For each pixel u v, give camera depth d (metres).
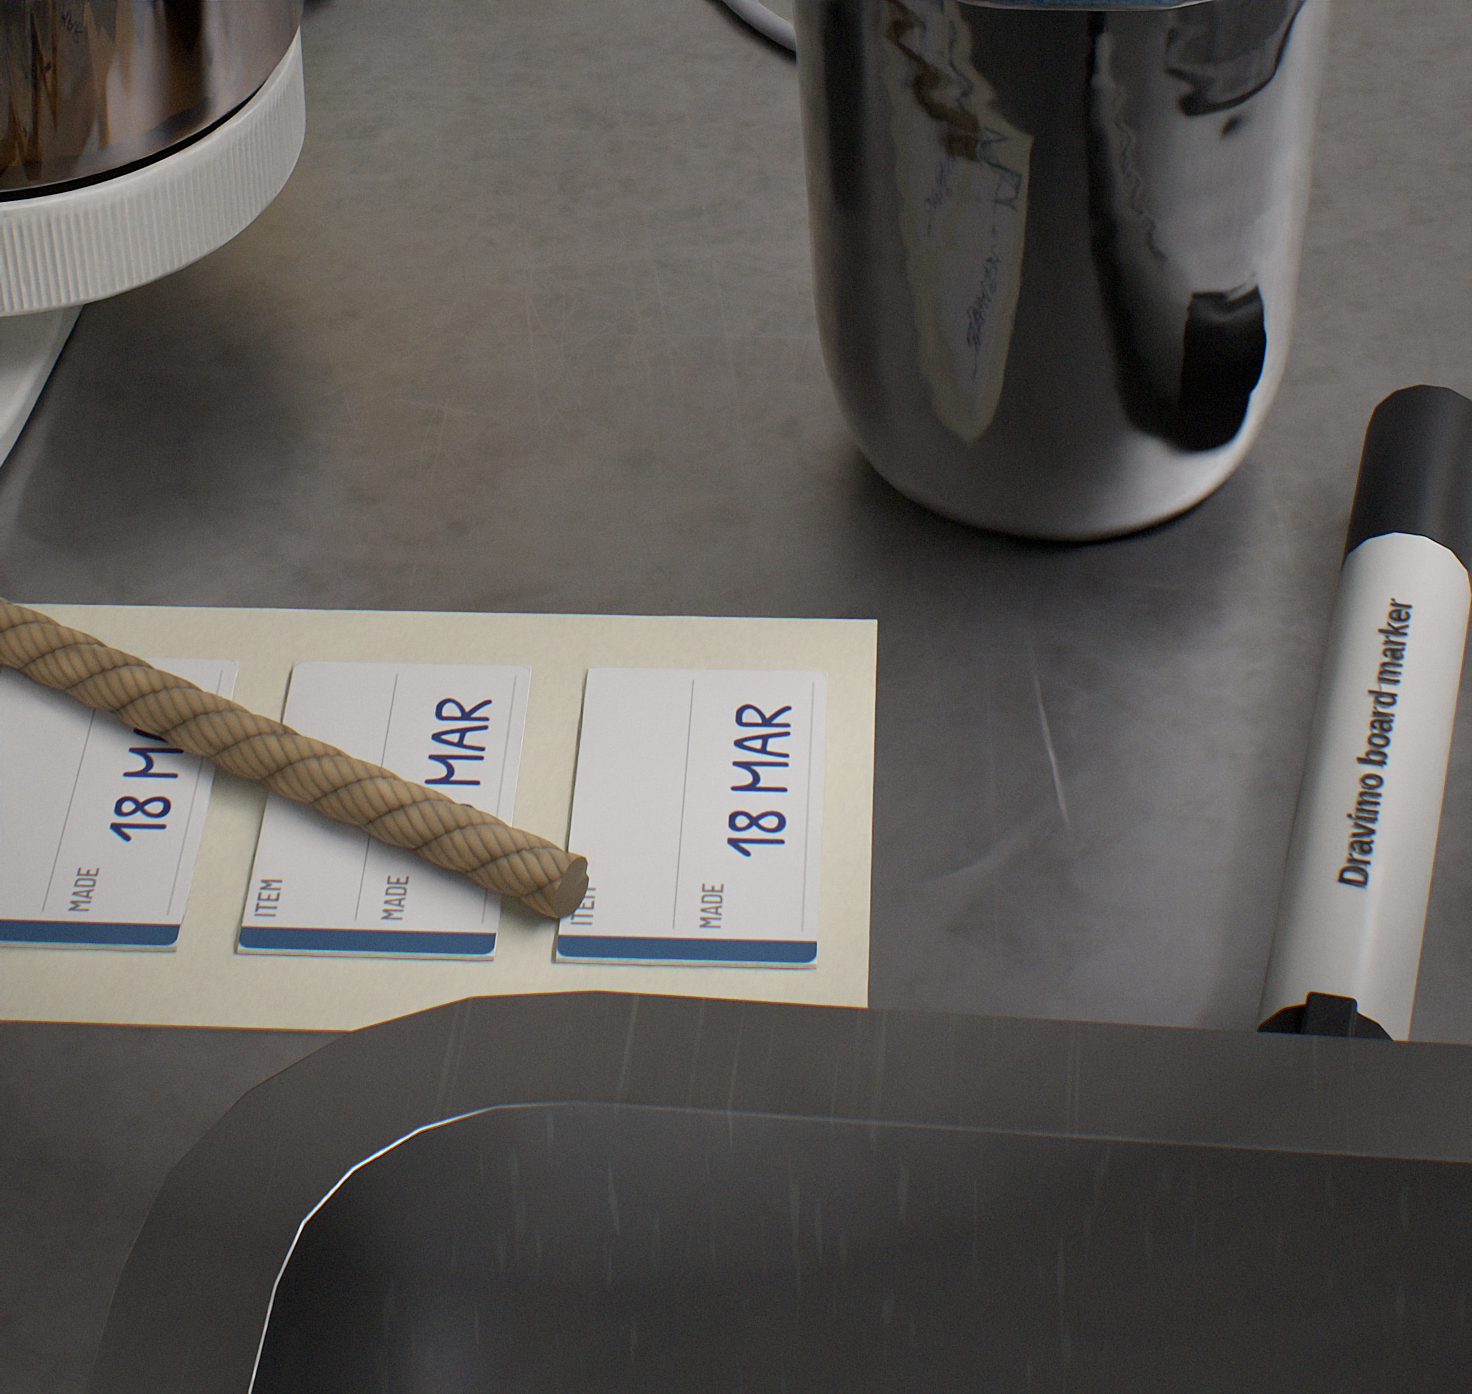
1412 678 0.532
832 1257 0.370
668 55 0.698
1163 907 0.523
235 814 0.544
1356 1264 0.362
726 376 0.621
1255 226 0.555
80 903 0.529
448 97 0.689
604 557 0.586
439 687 0.561
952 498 0.579
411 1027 0.373
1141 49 0.528
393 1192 0.363
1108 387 0.559
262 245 0.655
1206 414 0.569
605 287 0.642
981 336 0.557
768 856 0.531
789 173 0.666
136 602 0.582
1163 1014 0.507
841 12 0.544
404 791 0.532
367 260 0.650
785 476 0.600
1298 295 0.585
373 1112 0.365
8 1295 0.477
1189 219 0.546
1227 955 0.515
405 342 0.632
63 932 0.524
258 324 0.637
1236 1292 0.365
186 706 0.548
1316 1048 0.367
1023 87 0.531
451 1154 0.365
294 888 0.530
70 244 0.590
